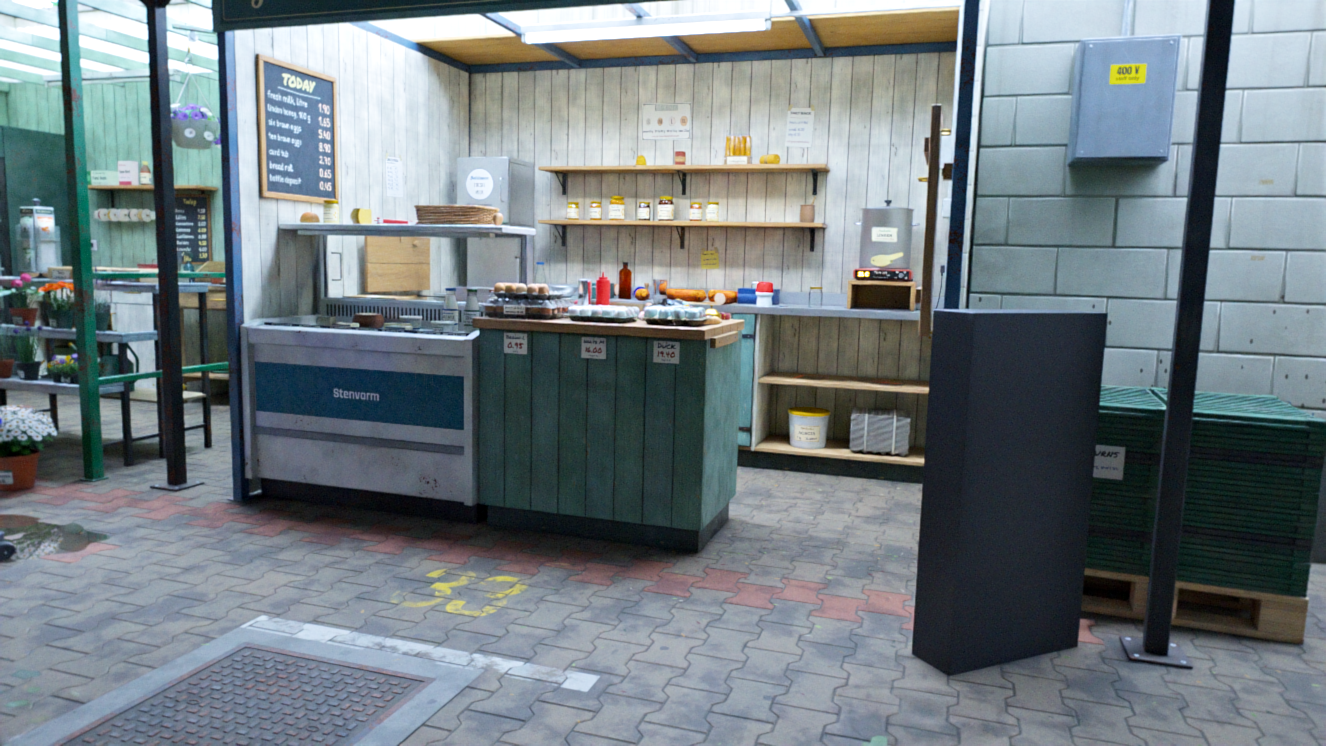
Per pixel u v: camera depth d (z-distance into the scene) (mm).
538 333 3403
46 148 6813
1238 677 2424
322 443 3776
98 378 4140
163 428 4624
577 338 3356
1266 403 2918
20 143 6622
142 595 2792
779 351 5052
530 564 3174
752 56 4905
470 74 5454
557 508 3465
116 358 4837
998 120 3591
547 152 5354
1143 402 2867
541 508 3484
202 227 6804
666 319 3255
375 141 4615
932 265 2929
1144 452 2777
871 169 4783
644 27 4154
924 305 2949
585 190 5306
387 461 3683
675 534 3362
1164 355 3501
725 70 4966
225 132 3689
